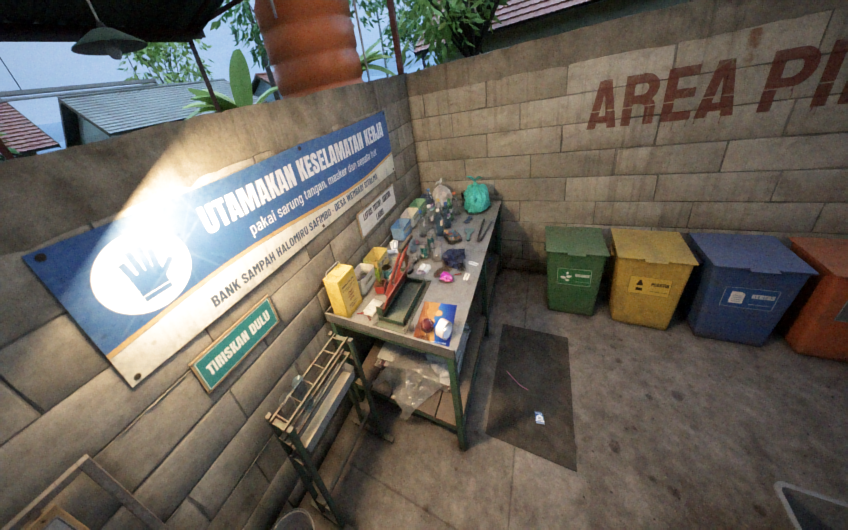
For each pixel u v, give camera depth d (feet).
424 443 5.843
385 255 6.957
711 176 6.425
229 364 4.006
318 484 4.304
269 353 4.648
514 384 6.475
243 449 4.292
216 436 3.917
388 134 7.896
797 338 5.764
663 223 7.246
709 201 6.637
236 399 4.167
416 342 4.720
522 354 7.071
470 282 5.880
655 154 6.722
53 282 2.530
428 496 5.098
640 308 6.854
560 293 7.667
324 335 5.849
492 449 5.505
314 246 5.490
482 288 7.124
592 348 6.837
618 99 6.609
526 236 9.153
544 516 4.574
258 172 4.312
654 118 6.451
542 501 4.729
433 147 9.330
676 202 6.933
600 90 6.680
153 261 3.181
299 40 6.807
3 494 2.347
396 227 8.329
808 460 4.489
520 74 7.304
